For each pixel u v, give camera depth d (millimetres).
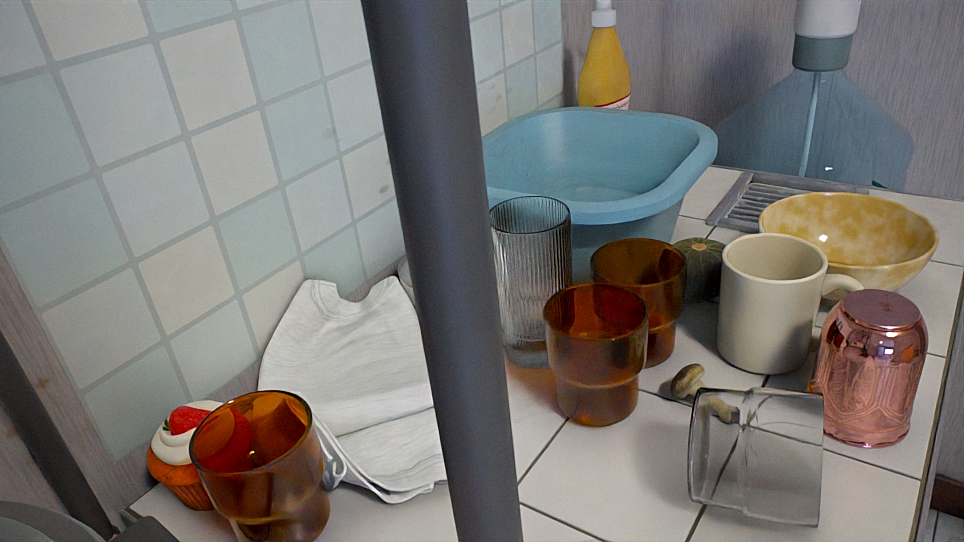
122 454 552
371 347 650
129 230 515
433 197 136
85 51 461
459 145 132
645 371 613
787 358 579
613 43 878
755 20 1164
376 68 127
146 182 517
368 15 122
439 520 501
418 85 124
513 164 824
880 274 594
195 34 522
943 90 1065
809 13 915
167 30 504
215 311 594
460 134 131
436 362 160
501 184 808
